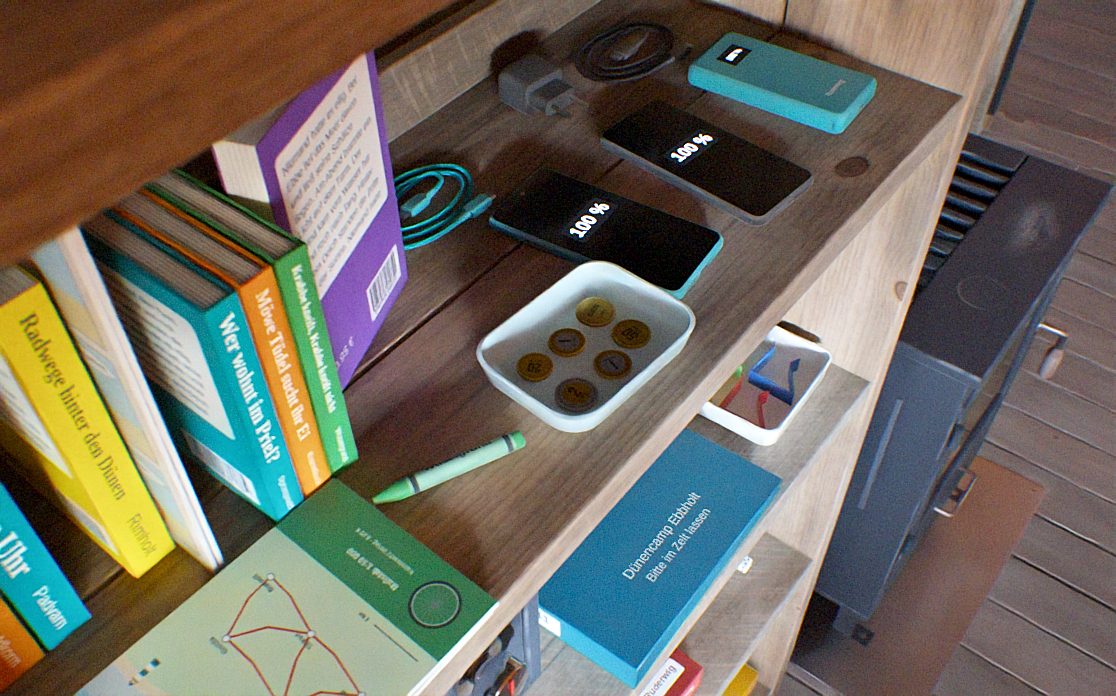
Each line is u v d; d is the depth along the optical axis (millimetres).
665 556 893
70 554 541
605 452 579
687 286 660
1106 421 2038
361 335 625
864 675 1684
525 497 560
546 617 860
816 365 1069
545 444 584
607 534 909
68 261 381
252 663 488
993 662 1699
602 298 656
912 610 1762
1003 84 2576
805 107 780
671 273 666
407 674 483
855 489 1467
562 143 782
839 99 783
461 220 715
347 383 622
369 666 486
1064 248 1344
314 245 539
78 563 538
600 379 613
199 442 552
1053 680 1674
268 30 220
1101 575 1803
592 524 573
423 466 576
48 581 481
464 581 516
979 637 1729
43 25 201
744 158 748
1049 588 1788
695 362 625
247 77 221
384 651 491
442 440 588
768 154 751
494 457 571
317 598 511
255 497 545
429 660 487
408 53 761
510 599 526
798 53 829
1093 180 1439
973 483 1660
